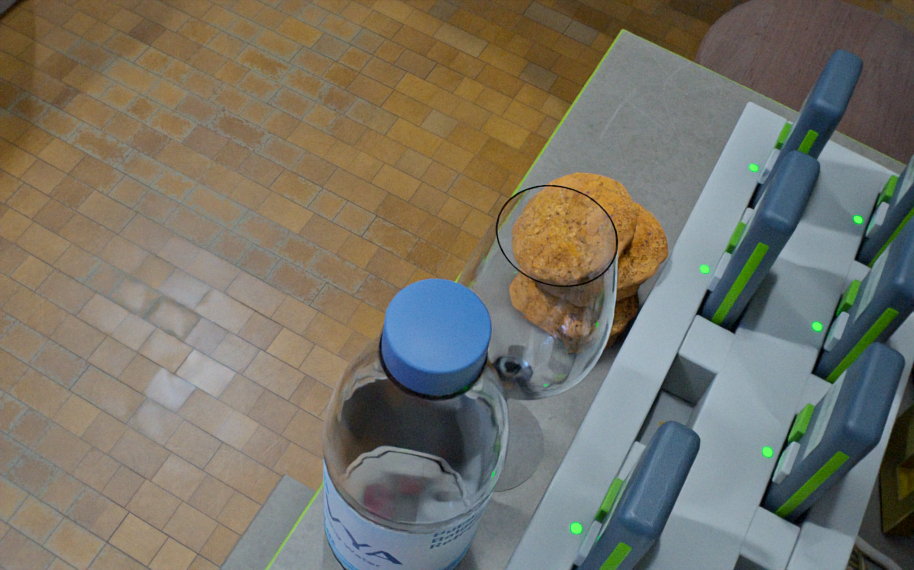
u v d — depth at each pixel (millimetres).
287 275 1776
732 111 851
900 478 661
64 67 1961
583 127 822
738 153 733
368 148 1940
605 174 799
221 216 1823
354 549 545
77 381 1630
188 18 2062
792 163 594
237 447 1605
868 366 529
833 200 721
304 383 1675
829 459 533
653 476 482
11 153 1843
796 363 647
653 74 862
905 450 658
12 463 1547
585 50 2140
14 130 1870
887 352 533
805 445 569
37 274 1721
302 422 1640
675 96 852
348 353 1713
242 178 1871
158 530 1522
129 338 1680
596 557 515
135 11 2057
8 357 1637
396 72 2047
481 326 409
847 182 731
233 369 1673
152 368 1657
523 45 2127
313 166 1903
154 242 1780
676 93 854
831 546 586
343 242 1824
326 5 2123
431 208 1884
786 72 1118
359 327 1740
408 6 2148
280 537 659
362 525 504
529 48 2124
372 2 2142
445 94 2031
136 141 1888
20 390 1610
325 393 1670
